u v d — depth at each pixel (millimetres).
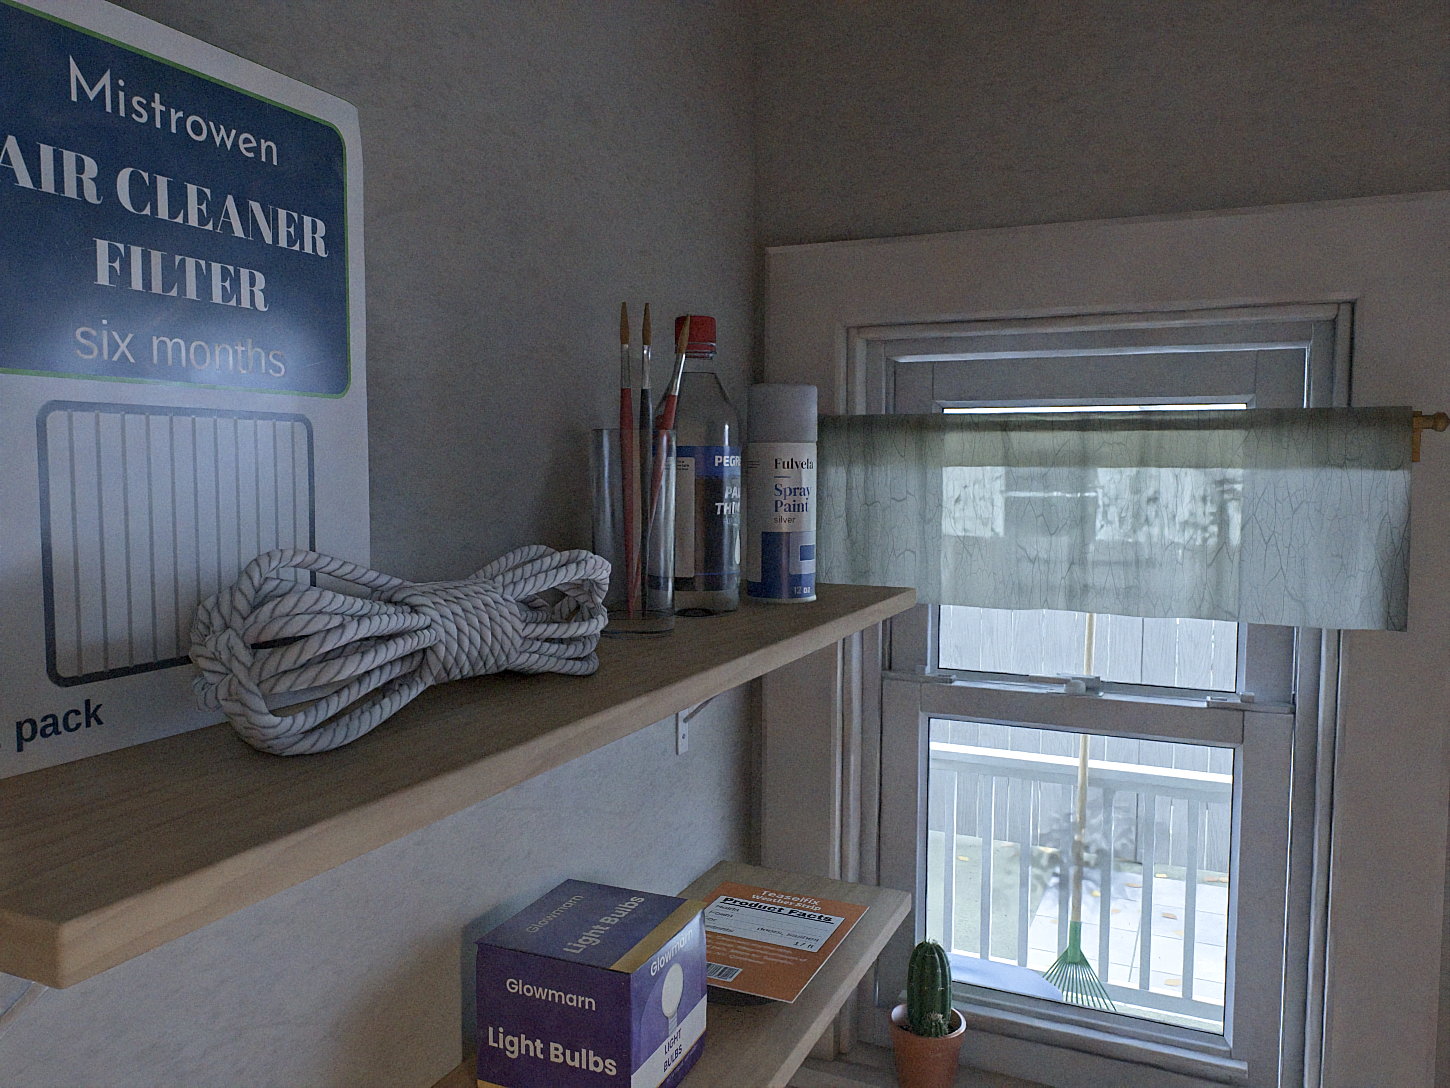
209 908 338
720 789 1216
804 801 1252
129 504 473
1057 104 1107
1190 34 1053
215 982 605
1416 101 980
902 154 1176
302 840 372
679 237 1083
